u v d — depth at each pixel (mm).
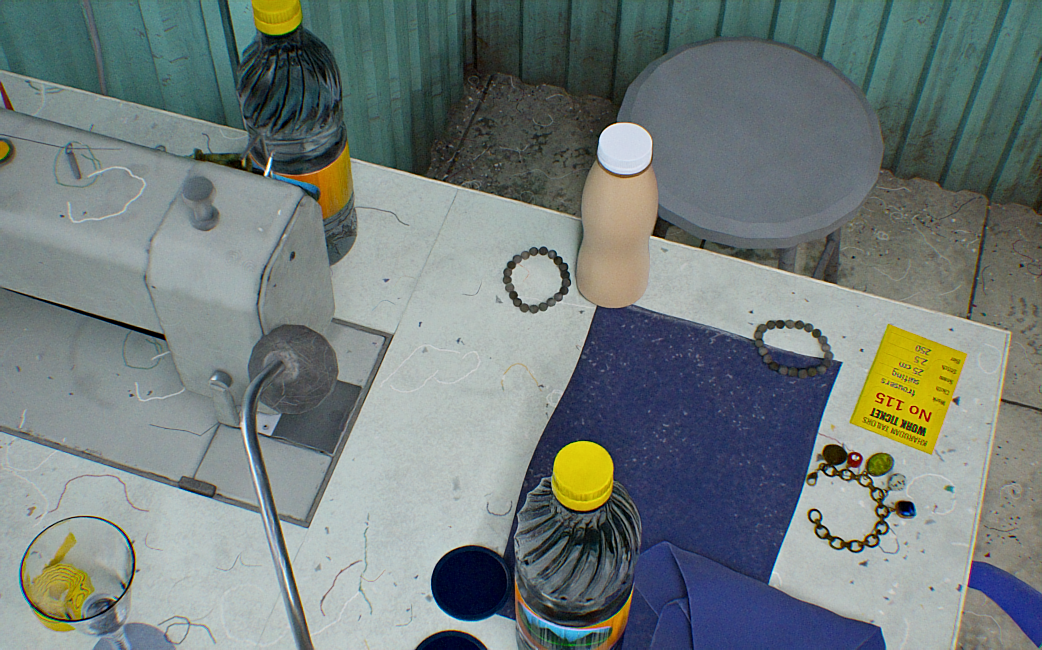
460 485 1185
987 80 2114
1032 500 2029
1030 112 2136
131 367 1239
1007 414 2104
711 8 2187
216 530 1160
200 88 1669
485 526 1165
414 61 2117
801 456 1200
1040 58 2062
